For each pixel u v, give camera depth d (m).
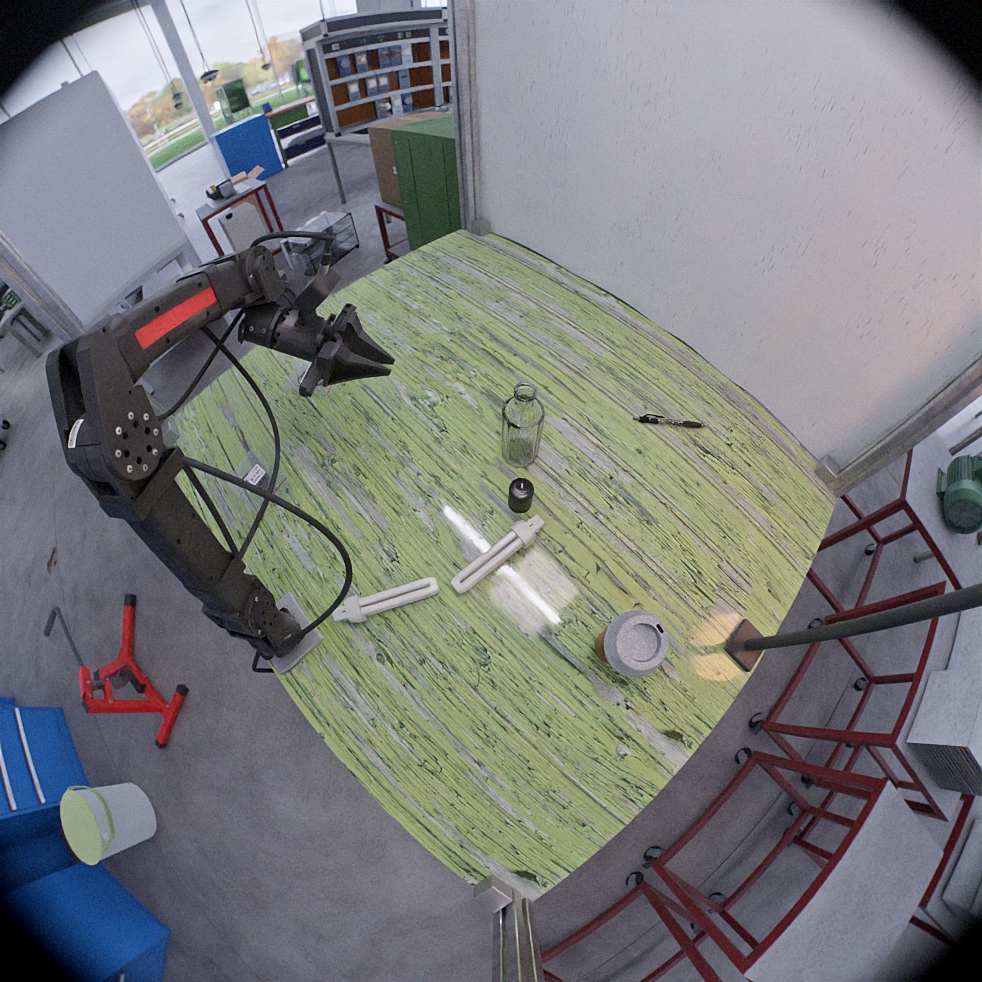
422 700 0.461
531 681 0.472
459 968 0.740
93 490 0.193
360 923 0.822
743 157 0.338
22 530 1.443
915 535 1.434
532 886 0.348
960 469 0.639
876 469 0.459
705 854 0.935
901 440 0.393
